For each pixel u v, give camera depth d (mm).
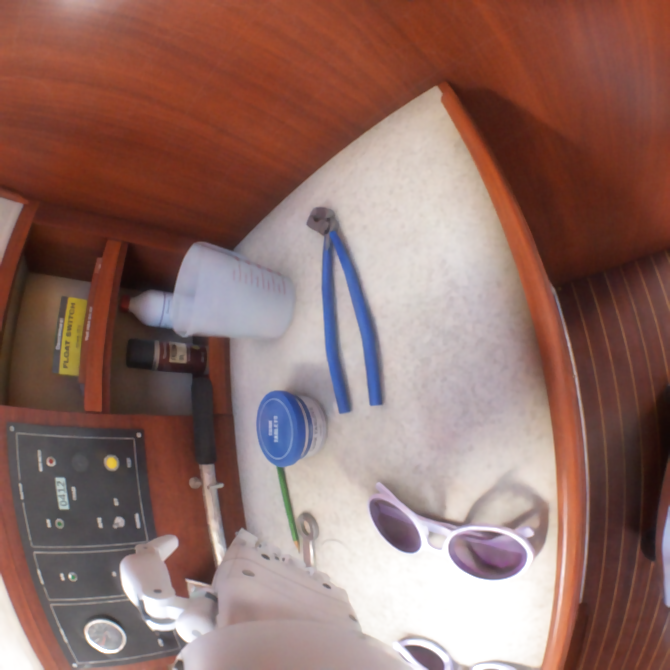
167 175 321
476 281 211
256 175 363
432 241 241
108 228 351
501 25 158
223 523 382
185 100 223
